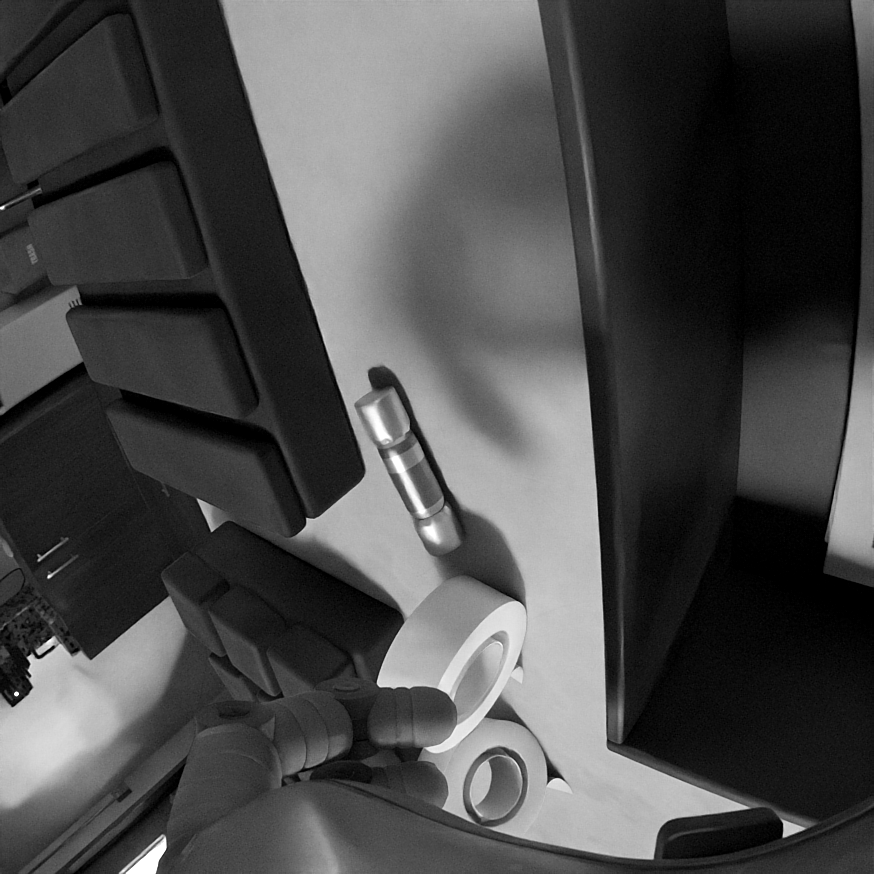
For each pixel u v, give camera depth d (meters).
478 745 0.262
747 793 0.113
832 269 0.110
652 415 0.098
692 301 0.102
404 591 0.278
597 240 0.076
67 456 2.678
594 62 0.068
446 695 0.154
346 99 0.164
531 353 0.173
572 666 0.234
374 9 0.143
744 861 0.054
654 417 0.099
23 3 0.164
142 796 3.577
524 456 0.194
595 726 0.246
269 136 0.188
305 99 0.172
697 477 0.122
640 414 0.095
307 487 0.227
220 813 0.090
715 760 0.121
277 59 0.170
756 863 0.053
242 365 0.202
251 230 0.194
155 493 3.063
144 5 0.152
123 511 2.946
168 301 0.216
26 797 3.159
